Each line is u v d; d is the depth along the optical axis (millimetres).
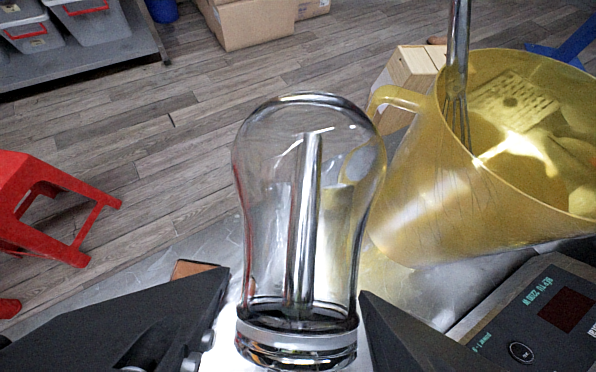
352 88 1769
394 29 2202
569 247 352
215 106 1599
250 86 1714
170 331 61
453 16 186
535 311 286
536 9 2567
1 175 783
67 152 1358
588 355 243
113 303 65
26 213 1176
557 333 264
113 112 1521
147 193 1265
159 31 1970
